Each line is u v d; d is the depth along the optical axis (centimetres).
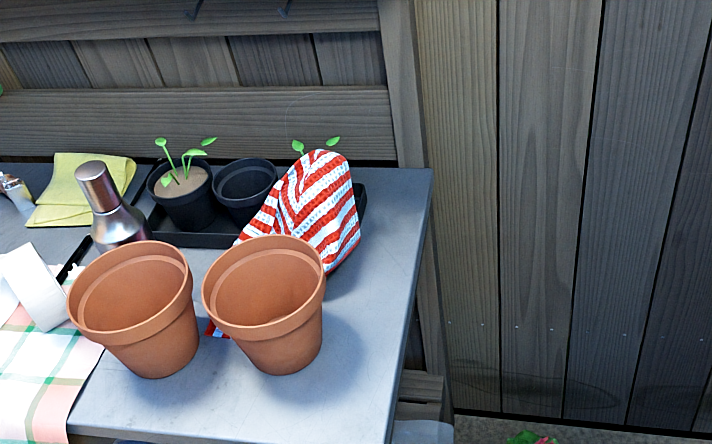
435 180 125.6
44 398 91.7
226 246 107.2
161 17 106.8
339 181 97.2
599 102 108.3
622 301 138.5
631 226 124.5
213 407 87.5
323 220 94.6
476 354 160.3
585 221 125.7
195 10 101.4
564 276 136.7
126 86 124.2
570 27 100.7
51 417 89.8
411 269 99.2
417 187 111.9
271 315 95.2
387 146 115.8
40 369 95.7
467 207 128.8
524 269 137.5
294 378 88.8
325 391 86.7
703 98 104.6
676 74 102.7
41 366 96.2
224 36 112.9
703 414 159.3
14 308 104.8
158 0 104.8
